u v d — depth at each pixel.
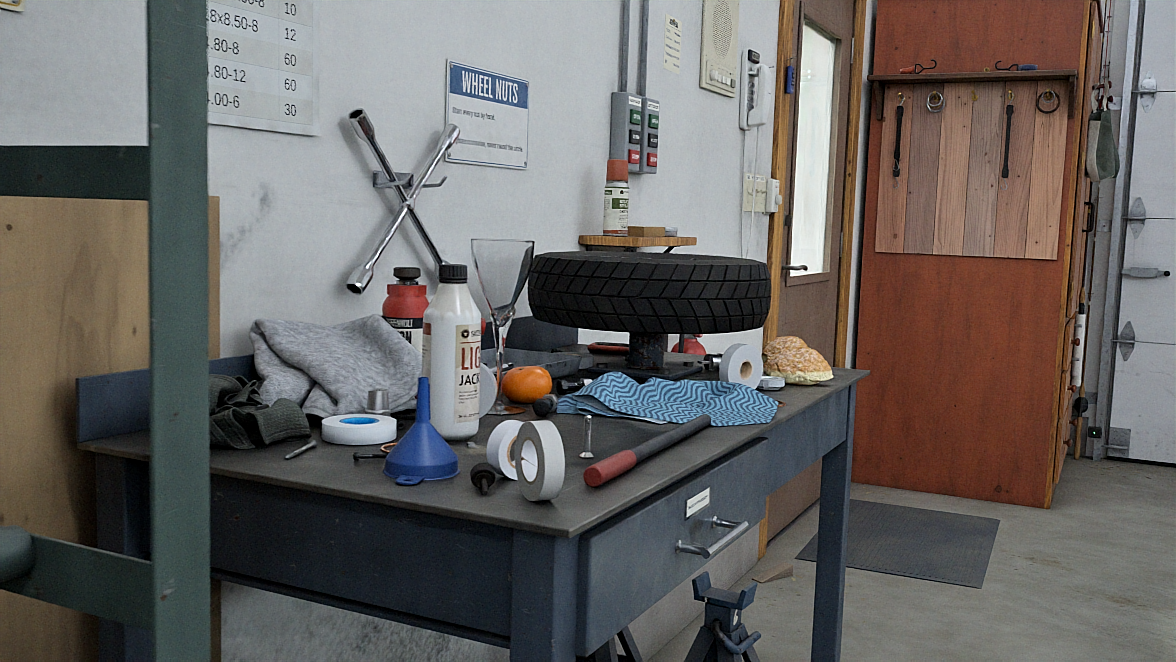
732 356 1.595
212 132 1.355
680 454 1.195
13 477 1.135
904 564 3.610
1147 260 5.251
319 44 1.519
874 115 4.591
